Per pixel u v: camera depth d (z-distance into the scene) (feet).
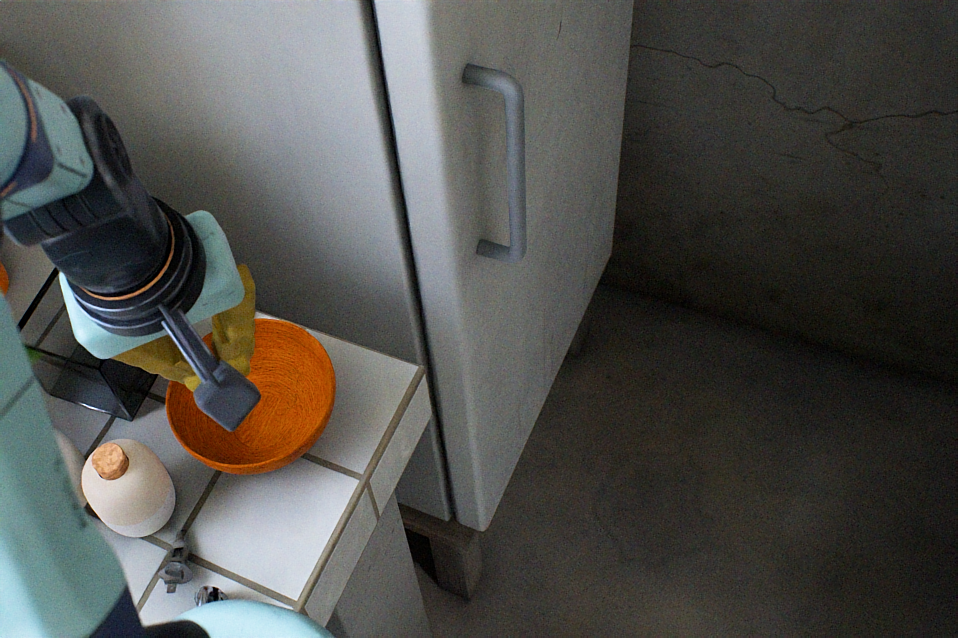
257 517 2.457
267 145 2.873
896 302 5.027
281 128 2.781
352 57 2.431
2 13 2.956
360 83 2.491
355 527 2.495
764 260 5.214
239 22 2.516
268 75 2.627
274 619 1.638
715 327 5.703
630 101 4.791
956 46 3.858
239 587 2.371
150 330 1.747
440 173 2.635
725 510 5.151
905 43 3.942
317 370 2.523
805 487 5.145
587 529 5.217
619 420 5.504
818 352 5.521
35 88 1.242
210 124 2.920
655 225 5.376
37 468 0.947
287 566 2.379
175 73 2.803
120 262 1.607
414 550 5.310
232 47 2.604
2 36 3.052
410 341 3.383
